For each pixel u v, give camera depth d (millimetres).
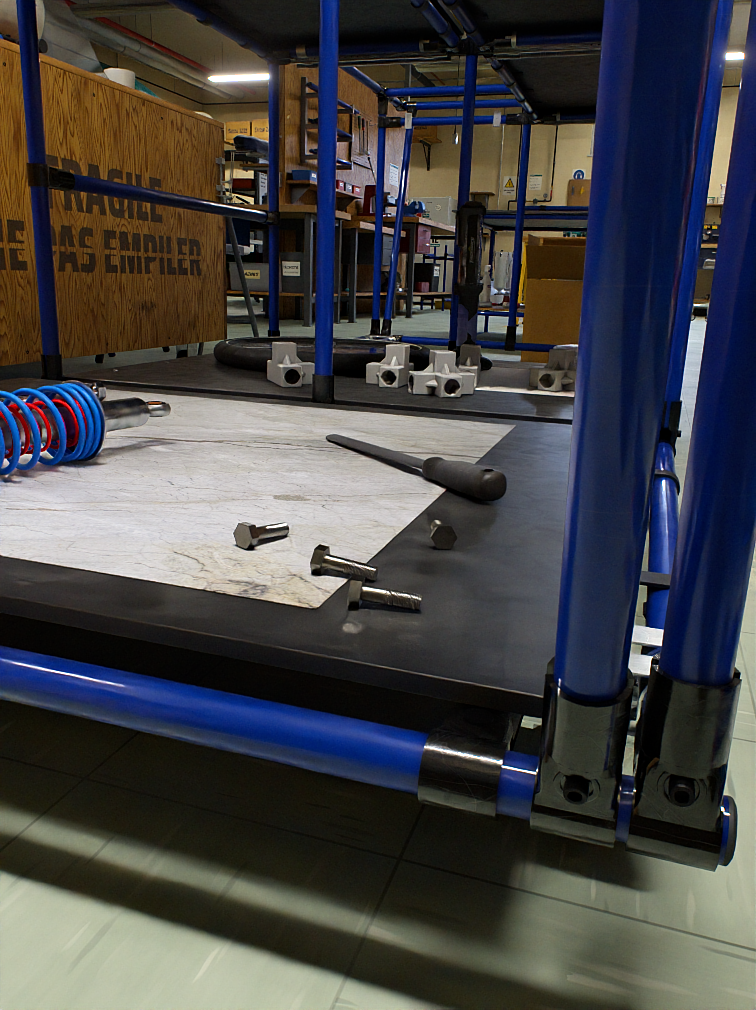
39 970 410
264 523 632
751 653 798
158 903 456
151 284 2367
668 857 334
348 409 1199
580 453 266
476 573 543
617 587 283
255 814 534
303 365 1446
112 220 2167
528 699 386
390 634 445
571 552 285
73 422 782
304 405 1221
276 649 426
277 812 537
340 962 421
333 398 1273
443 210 11182
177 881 473
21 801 539
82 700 417
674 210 222
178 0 1627
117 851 496
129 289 2271
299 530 618
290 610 472
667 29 199
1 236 1810
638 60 204
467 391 1392
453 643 437
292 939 435
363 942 434
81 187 1424
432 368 1378
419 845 510
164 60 10329
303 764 384
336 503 695
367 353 1619
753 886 485
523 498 736
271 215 2108
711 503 297
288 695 687
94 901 456
